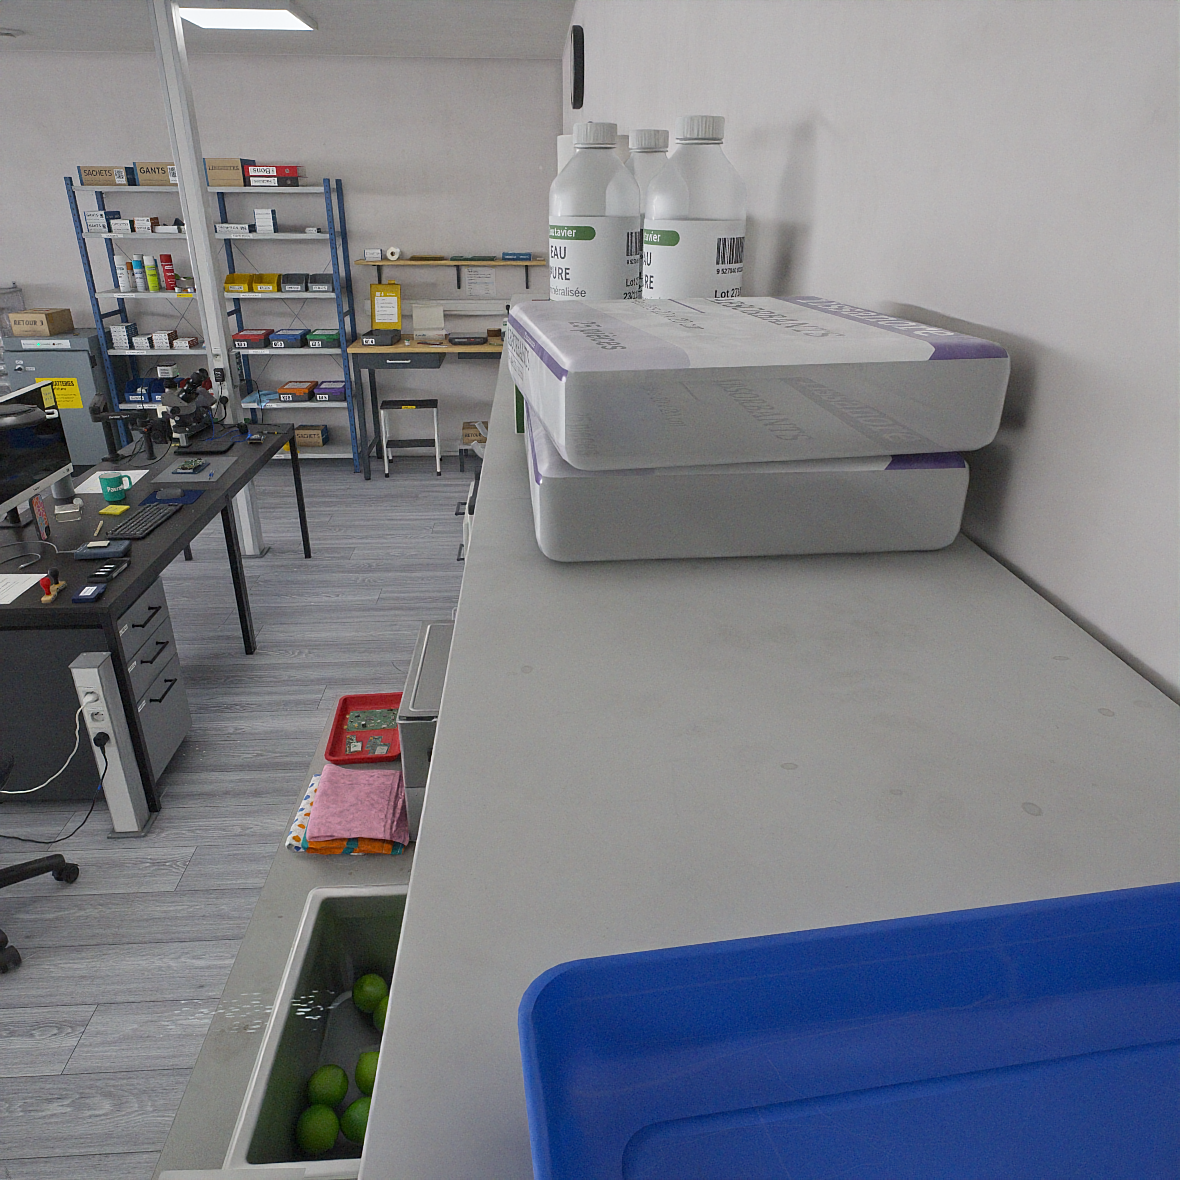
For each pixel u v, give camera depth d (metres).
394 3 4.063
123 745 2.651
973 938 0.175
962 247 0.463
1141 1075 0.171
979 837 0.239
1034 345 0.398
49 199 5.867
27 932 2.390
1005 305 0.422
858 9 0.601
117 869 2.613
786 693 0.308
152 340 5.950
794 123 0.751
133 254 5.823
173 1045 2.078
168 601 4.309
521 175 5.984
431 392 6.546
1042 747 0.279
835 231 0.655
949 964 0.175
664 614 0.365
